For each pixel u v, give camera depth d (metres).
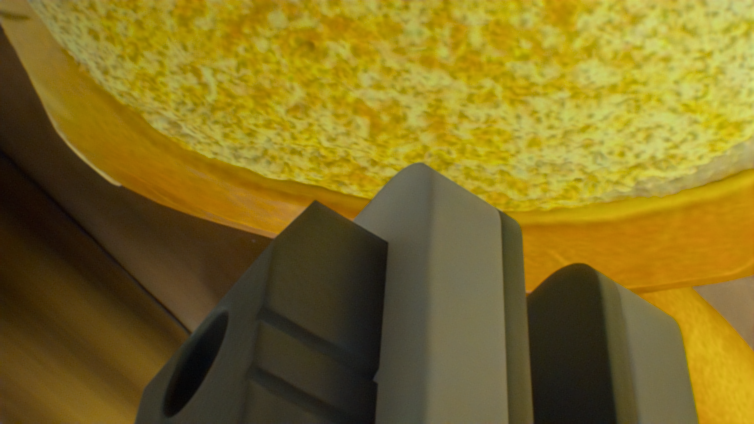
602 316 0.076
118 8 0.112
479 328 0.067
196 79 0.115
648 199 0.117
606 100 0.104
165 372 0.074
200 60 0.112
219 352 0.067
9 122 0.234
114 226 0.258
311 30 0.106
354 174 0.120
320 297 0.068
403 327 0.067
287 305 0.066
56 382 0.245
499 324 0.069
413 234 0.072
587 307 0.078
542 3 0.099
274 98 0.113
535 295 0.085
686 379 0.077
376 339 0.068
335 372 0.064
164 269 0.268
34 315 0.242
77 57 0.122
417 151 0.113
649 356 0.076
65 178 0.246
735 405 0.210
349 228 0.073
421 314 0.066
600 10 0.099
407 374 0.063
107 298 0.262
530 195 0.116
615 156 0.109
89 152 0.143
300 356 0.064
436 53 0.104
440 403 0.061
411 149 0.112
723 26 0.098
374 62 0.106
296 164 0.121
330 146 0.116
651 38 0.100
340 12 0.104
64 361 0.248
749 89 0.102
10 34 0.128
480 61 0.103
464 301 0.068
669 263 0.127
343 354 0.066
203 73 0.113
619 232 0.120
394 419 0.062
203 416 0.063
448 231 0.072
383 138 0.111
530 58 0.102
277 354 0.063
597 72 0.102
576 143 0.108
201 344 0.073
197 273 0.268
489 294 0.070
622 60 0.101
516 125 0.107
